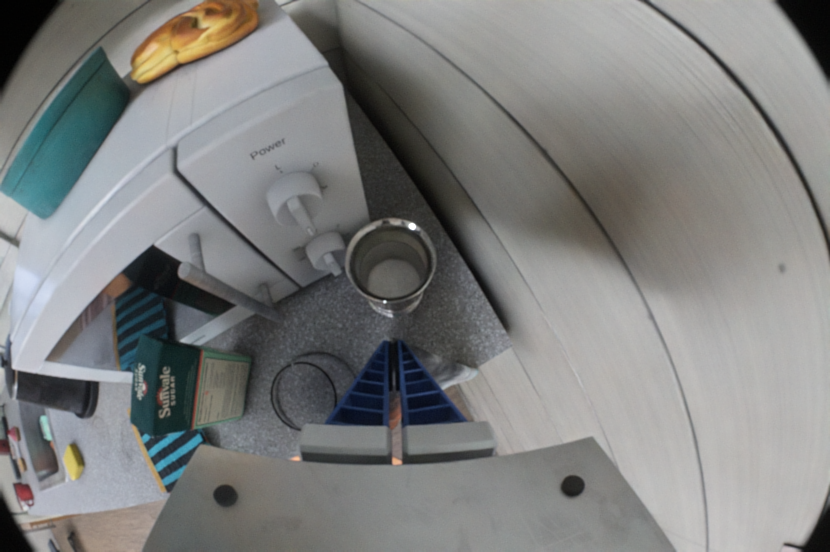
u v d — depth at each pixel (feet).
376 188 1.380
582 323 0.782
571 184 0.593
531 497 0.170
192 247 0.541
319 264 0.920
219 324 1.033
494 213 0.979
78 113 0.267
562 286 0.805
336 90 0.448
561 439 1.287
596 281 0.652
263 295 0.949
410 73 0.937
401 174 1.409
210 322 0.976
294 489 0.172
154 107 0.439
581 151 0.501
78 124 0.287
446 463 0.210
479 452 0.240
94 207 0.356
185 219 0.509
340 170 0.674
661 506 0.574
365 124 1.504
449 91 0.801
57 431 0.800
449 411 0.321
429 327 1.211
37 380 0.494
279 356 1.150
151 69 0.420
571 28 0.320
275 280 0.996
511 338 1.367
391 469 0.203
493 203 0.952
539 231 0.791
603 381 0.776
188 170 0.407
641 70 0.267
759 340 0.239
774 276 0.192
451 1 0.502
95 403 0.941
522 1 0.353
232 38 0.475
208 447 0.191
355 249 0.940
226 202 0.546
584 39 0.317
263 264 0.860
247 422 1.061
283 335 1.174
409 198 1.371
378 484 0.187
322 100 0.454
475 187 1.007
